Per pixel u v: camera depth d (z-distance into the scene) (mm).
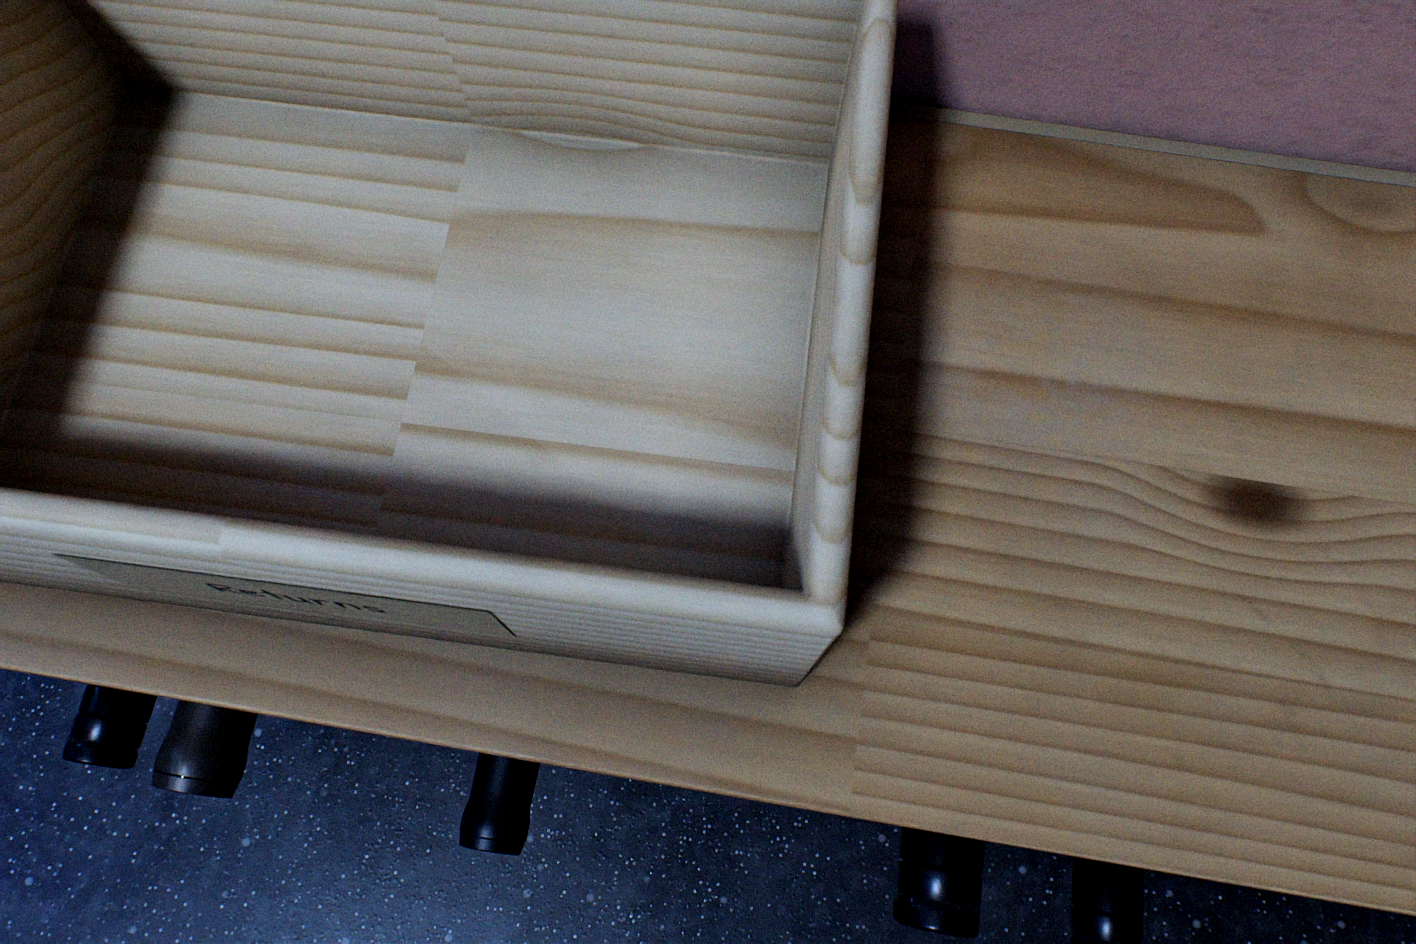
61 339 360
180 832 627
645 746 324
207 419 350
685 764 322
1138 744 324
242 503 341
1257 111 381
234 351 359
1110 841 315
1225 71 365
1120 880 449
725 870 620
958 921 355
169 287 367
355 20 343
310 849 624
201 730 377
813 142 372
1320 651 333
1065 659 333
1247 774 321
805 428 318
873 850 624
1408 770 322
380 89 376
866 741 324
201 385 354
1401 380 364
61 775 637
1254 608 338
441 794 634
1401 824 316
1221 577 341
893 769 321
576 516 339
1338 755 323
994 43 371
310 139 387
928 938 608
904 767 322
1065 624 336
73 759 465
